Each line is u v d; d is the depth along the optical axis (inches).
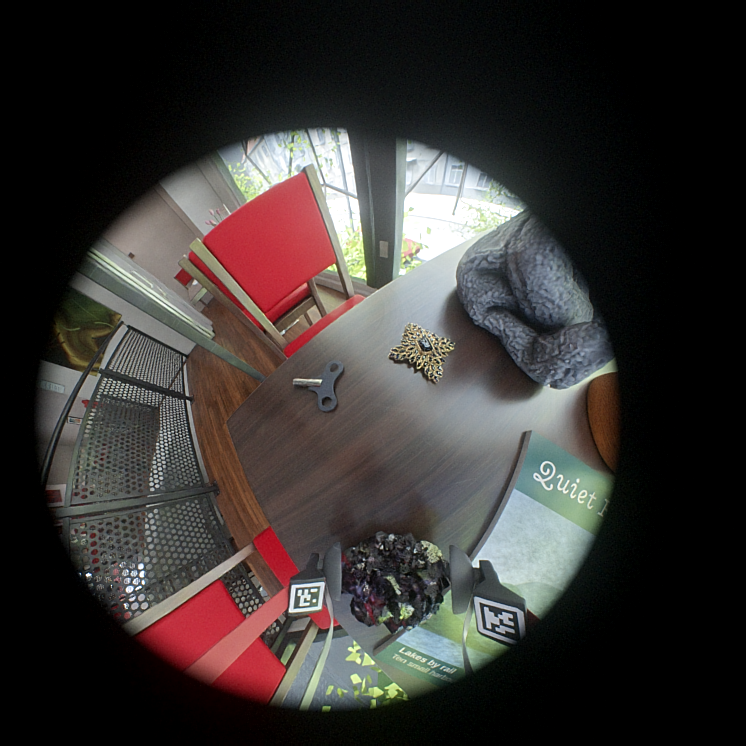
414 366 4.72
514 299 2.60
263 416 6.34
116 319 36.96
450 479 3.65
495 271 2.62
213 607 7.76
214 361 62.70
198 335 13.36
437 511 3.57
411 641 2.34
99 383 23.88
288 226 9.50
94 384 43.57
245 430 6.55
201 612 6.81
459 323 4.41
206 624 6.24
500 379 3.59
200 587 8.56
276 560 14.31
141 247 39.63
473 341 4.12
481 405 3.72
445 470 3.76
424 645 2.16
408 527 3.73
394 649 2.37
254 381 48.15
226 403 51.17
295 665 6.44
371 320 5.68
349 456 4.82
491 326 3.54
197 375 66.82
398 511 3.95
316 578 2.15
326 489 4.81
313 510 4.78
